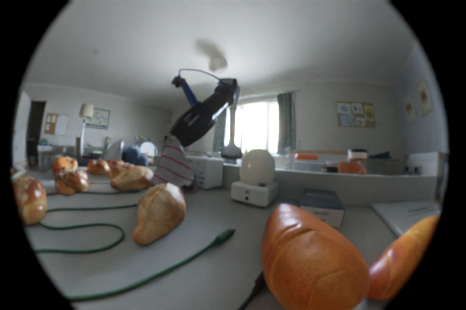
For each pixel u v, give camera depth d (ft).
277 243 0.195
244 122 10.910
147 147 8.764
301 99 7.840
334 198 0.583
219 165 1.255
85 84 6.212
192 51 5.890
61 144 5.433
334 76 6.148
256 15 3.393
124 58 5.241
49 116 3.714
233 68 7.599
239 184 0.894
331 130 6.717
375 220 0.374
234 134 2.490
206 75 8.544
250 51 5.821
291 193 0.939
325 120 6.940
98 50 3.560
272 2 2.583
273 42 4.875
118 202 0.588
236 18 3.665
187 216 0.619
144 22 3.166
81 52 2.820
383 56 2.274
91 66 4.541
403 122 3.098
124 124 11.415
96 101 8.337
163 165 1.080
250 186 0.847
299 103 7.928
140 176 0.939
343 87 6.055
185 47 5.498
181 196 0.604
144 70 7.087
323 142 7.018
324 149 6.970
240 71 7.896
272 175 0.862
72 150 6.597
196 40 5.038
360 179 0.636
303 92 7.740
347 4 1.192
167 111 15.863
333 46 3.819
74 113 6.412
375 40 1.839
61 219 0.188
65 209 0.259
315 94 7.262
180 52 5.872
